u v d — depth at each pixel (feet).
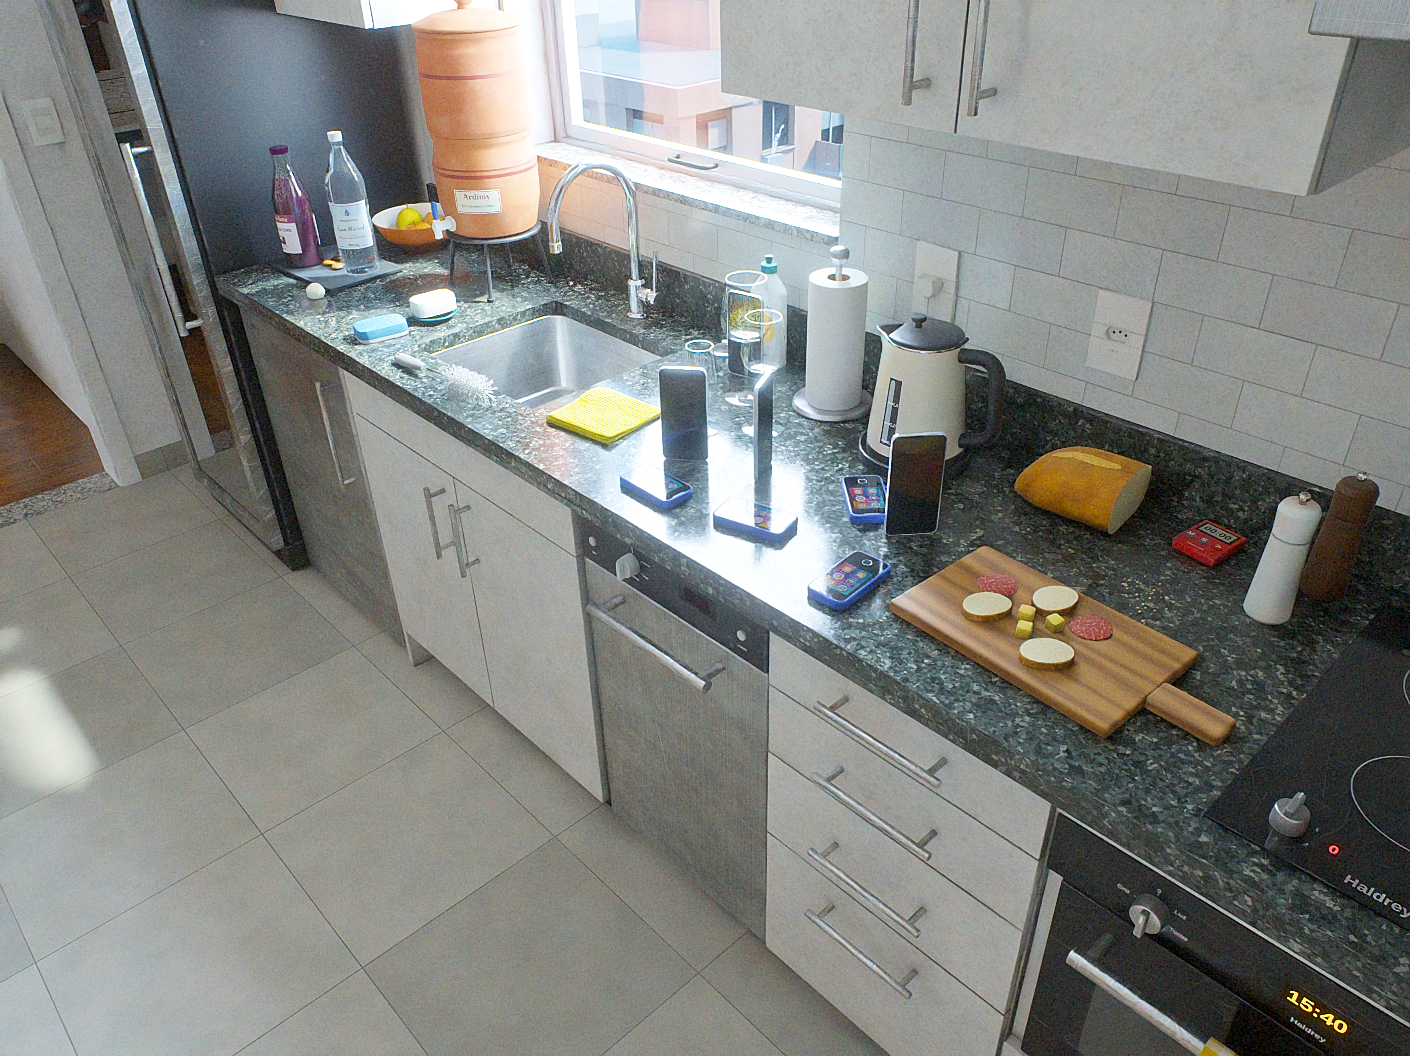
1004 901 4.375
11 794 7.834
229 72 8.038
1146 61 3.512
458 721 8.370
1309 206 4.286
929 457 4.819
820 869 5.352
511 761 7.987
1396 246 4.116
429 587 7.899
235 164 8.323
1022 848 4.165
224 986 6.453
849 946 5.178
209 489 10.798
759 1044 6.053
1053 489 4.997
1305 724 3.889
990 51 3.904
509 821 7.493
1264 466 4.844
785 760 5.193
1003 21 3.822
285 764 8.021
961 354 5.200
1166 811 3.581
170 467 11.959
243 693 8.717
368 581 8.885
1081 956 3.903
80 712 8.573
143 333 11.212
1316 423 4.600
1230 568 4.750
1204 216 4.606
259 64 8.161
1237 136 3.397
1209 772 3.725
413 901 6.941
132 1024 6.257
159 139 7.888
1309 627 4.386
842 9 4.304
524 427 6.091
